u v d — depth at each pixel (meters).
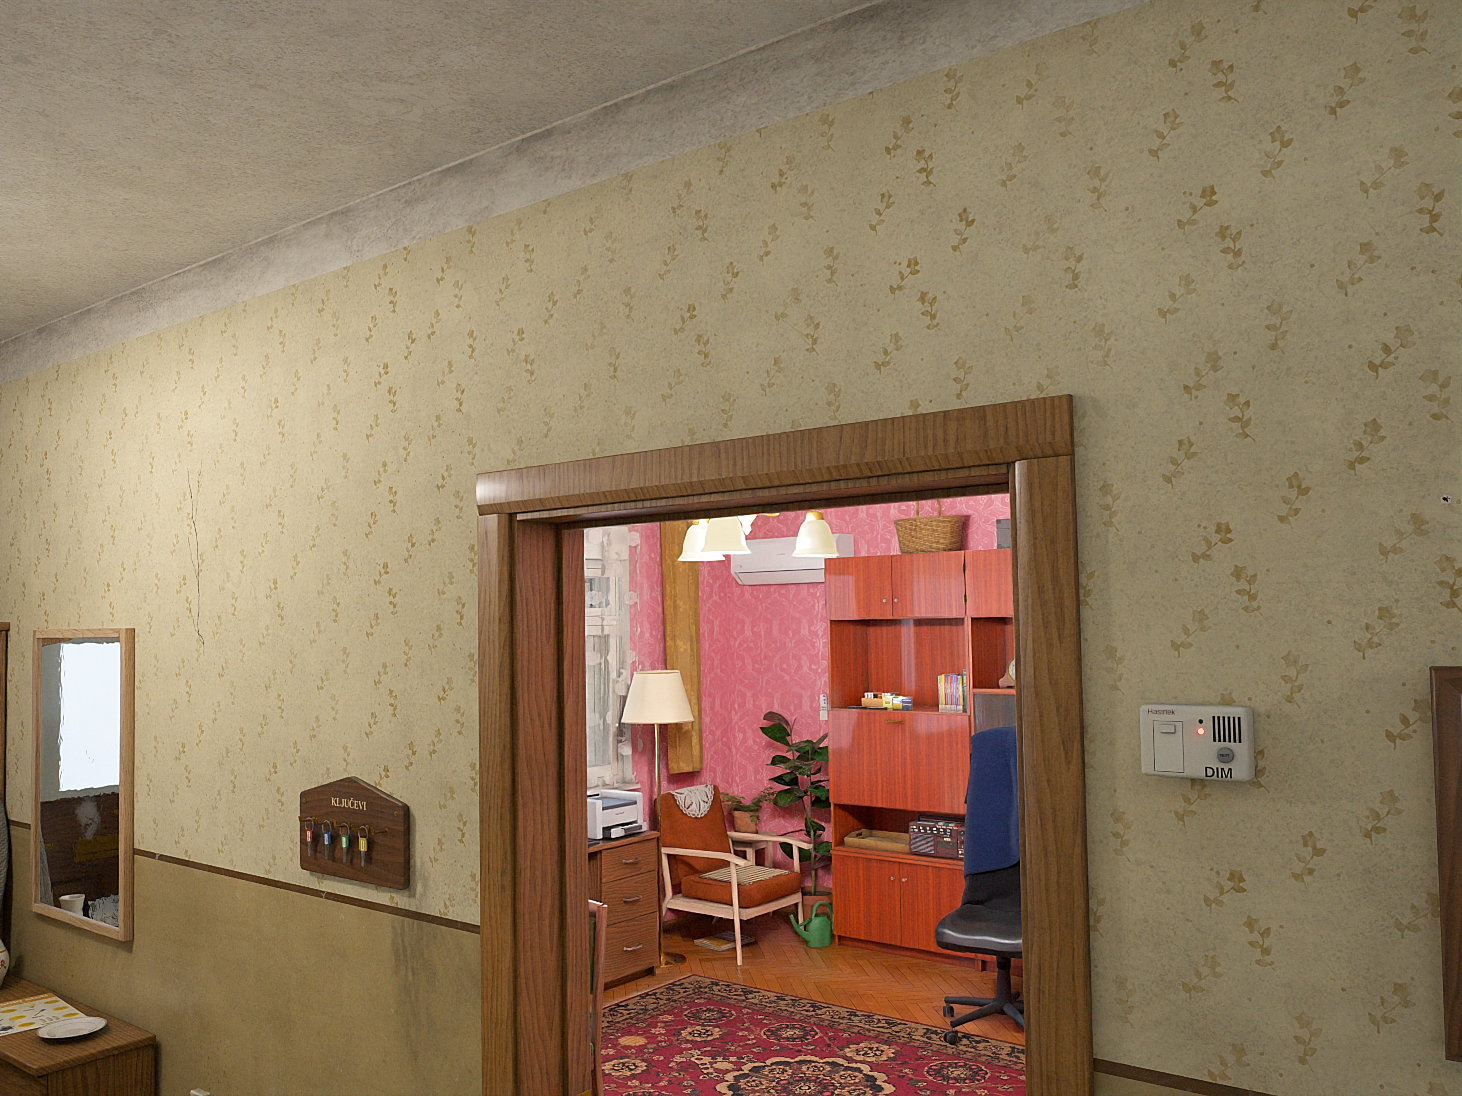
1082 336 1.353
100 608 2.821
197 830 2.511
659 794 6.581
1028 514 1.370
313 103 1.814
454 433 2.030
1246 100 1.249
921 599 6.482
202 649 2.522
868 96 1.540
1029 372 1.391
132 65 1.674
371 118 1.873
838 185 1.565
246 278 2.464
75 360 2.953
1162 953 1.274
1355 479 1.174
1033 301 1.391
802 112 1.604
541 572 1.961
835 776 6.782
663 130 1.759
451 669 2.014
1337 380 1.187
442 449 2.049
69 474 2.951
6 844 3.071
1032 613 1.363
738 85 1.674
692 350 1.710
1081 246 1.357
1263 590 1.224
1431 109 1.142
